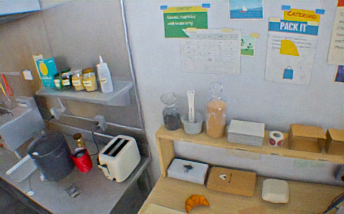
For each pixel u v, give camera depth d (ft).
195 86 3.299
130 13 3.022
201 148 3.943
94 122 4.783
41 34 3.981
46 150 3.563
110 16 3.149
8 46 4.760
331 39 2.139
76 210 3.253
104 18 3.208
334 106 2.549
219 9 2.536
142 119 4.098
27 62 4.737
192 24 2.778
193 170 3.810
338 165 2.975
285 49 2.463
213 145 3.047
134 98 3.889
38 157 3.466
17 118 4.401
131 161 4.036
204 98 3.352
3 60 5.252
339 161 2.354
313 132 2.558
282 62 2.572
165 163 3.843
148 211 2.991
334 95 2.475
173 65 3.247
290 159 3.312
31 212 6.103
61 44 3.895
